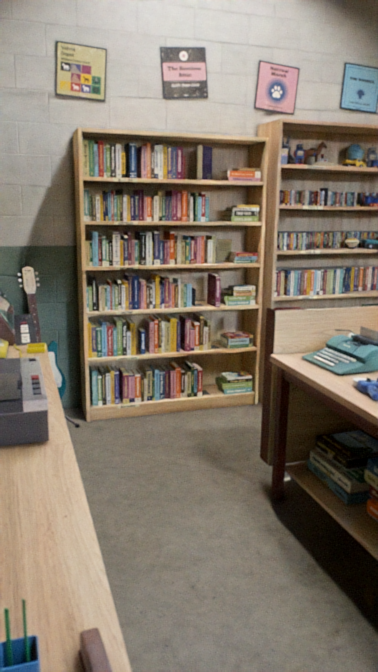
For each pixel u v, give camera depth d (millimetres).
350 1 4201
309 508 2877
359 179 4523
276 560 2450
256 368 4298
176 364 4234
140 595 2218
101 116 3844
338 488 2626
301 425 2993
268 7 4026
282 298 4148
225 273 4349
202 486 3087
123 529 2667
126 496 2970
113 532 2642
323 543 2579
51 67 3683
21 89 3657
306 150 4231
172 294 4007
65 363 4149
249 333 4325
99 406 4004
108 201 3713
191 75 3954
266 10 4026
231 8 3949
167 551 2503
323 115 4336
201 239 3968
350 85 4335
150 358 4315
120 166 3688
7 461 1352
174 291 4008
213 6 3909
